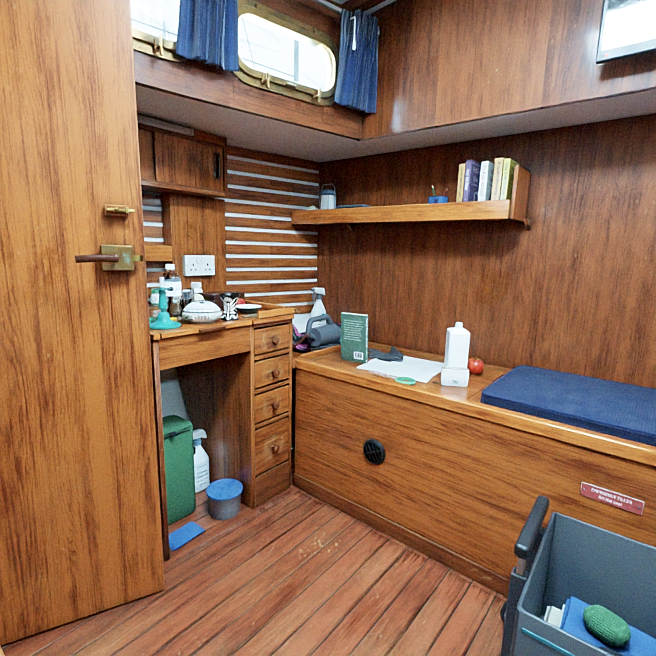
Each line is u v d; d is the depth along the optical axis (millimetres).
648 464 969
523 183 1499
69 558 1077
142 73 1152
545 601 1093
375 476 1502
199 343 1320
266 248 2086
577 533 1022
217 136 1709
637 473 989
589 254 1480
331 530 1511
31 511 1014
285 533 1491
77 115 914
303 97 1472
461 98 1402
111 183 968
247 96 1355
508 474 1189
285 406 1679
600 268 1464
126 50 935
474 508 1271
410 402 1366
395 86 1548
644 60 1092
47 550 1048
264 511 1612
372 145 1813
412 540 1426
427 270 1886
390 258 2001
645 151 1344
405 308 1985
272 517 1575
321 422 1640
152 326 1249
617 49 1073
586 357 1529
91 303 994
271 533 1486
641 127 1342
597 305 1485
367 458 1499
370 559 1374
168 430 1473
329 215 1967
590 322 1506
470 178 1572
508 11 1278
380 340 2101
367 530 1516
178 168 1604
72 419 1020
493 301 1716
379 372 1593
